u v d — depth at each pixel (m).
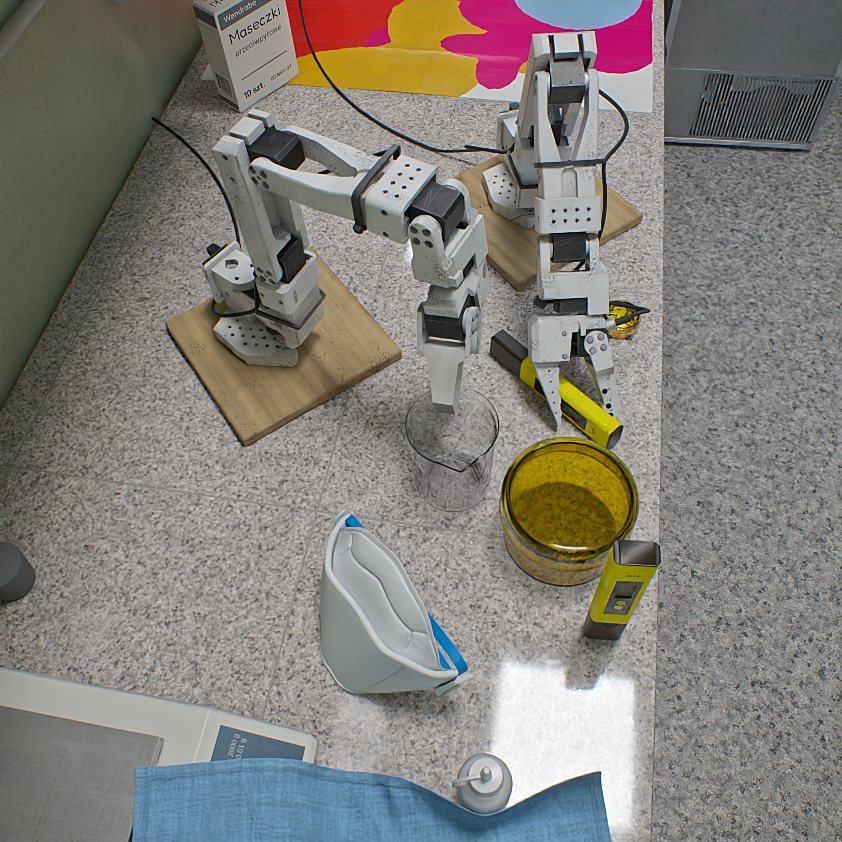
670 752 1.441
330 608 0.604
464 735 0.615
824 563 1.627
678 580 1.618
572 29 1.119
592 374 0.747
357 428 0.770
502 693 0.632
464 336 0.618
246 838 0.544
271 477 0.744
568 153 0.799
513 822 0.576
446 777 0.599
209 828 0.538
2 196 0.770
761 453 1.771
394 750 0.611
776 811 1.380
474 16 1.142
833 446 1.775
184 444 0.766
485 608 0.670
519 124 0.781
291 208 0.668
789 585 1.604
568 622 0.661
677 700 1.490
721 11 1.980
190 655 0.655
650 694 0.627
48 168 0.836
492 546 0.700
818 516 1.684
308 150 0.607
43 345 0.838
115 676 0.647
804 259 2.080
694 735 1.455
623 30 1.114
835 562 1.627
